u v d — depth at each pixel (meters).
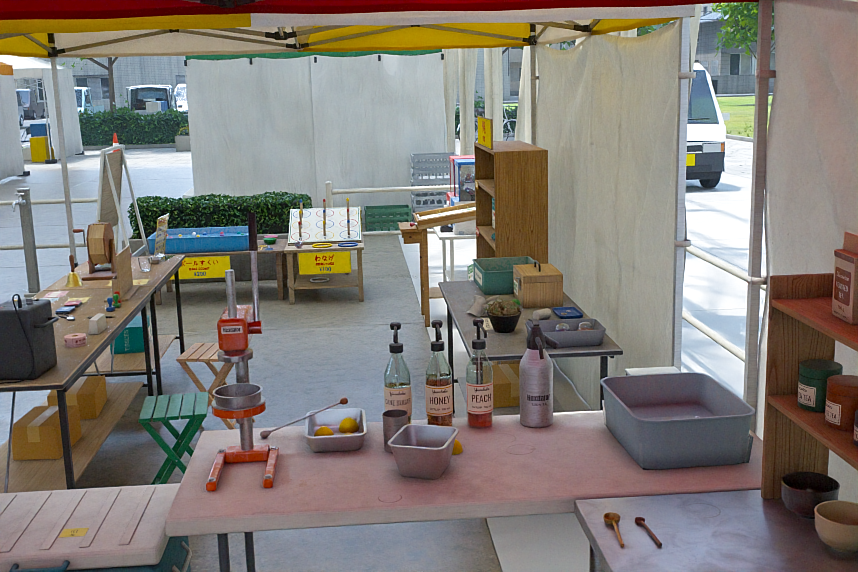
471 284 5.285
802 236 2.776
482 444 2.698
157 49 6.304
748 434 2.511
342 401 2.804
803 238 2.773
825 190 2.665
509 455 2.614
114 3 2.732
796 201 2.787
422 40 6.413
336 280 8.406
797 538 2.111
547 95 6.169
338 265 8.089
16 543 2.506
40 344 3.796
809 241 2.747
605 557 2.052
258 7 2.760
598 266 5.078
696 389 2.827
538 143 6.546
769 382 2.247
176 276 6.374
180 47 6.311
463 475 2.491
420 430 2.594
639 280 4.389
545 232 5.662
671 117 3.834
